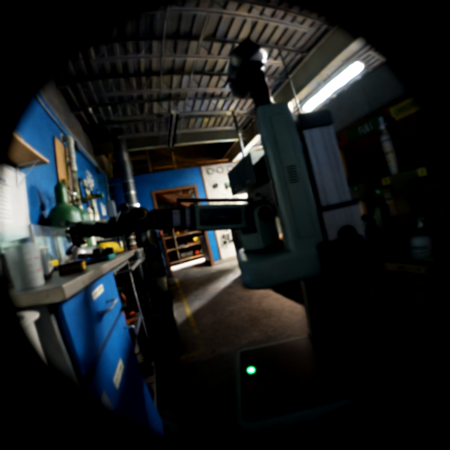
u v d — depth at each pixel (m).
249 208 0.724
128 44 1.995
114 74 2.390
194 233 6.708
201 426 0.818
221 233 4.912
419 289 0.921
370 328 0.572
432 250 0.859
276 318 1.760
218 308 2.266
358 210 0.575
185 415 0.904
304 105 3.278
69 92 2.416
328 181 0.588
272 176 0.608
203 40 2.187
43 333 0.322
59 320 0.351
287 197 0.588
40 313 0.325
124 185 3.902
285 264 0.578
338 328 0.616
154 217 0.654
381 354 0.988
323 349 0.867
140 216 0.638
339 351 0.632
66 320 0.357
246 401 0.679
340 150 1.341
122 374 0.564
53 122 1.735
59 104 2.254
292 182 0.586
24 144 0.896
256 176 2.674
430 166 0.755
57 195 1.382
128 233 0.650
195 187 4.782
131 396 0.563
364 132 1.416
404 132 1.146
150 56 1.975
